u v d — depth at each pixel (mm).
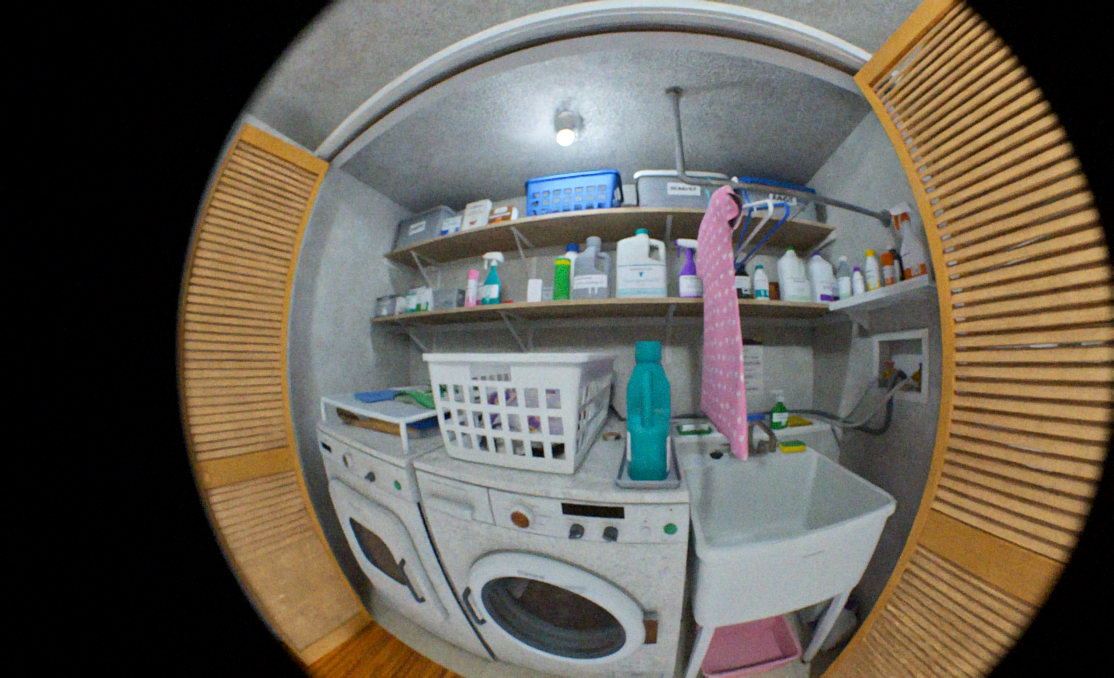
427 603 410
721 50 390
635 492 479
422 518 472
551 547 475
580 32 330
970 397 245
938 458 293
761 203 503
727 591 429
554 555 475
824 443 997
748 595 428
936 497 278
